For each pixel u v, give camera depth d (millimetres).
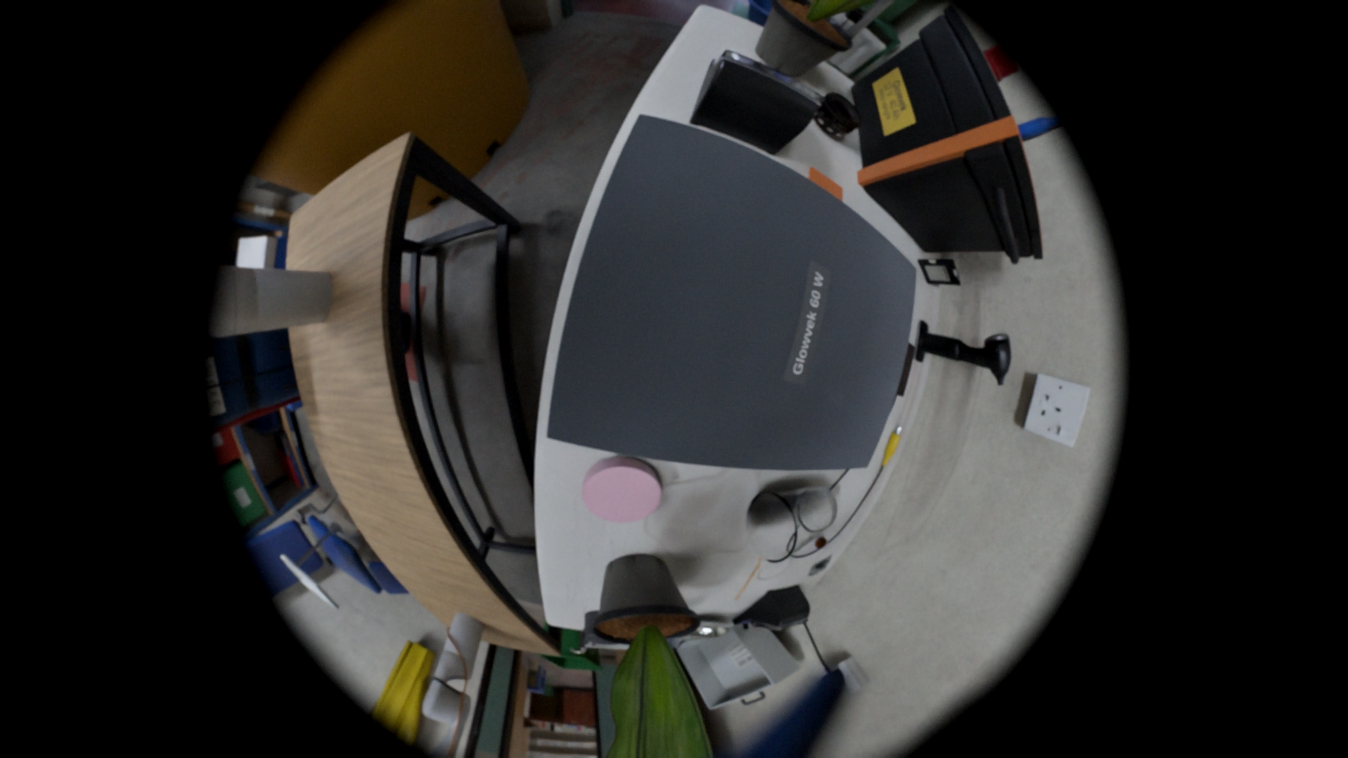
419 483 259
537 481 247
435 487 294
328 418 191
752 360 238
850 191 240
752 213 212
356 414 213
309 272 110
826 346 250
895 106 130
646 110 187
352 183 128
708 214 207
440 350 818
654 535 283
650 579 237
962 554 145
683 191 199
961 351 214
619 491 237
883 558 306
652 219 201
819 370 254
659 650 159
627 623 193
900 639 145
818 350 249
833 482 323
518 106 581
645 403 229
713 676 440
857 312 251
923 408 351
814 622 360
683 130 185
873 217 253
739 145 196
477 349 854
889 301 259
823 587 410
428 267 737
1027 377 122
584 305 206
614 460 240
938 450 288
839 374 260
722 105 156
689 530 289
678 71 175
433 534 277
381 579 436
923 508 274
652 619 197
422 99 203
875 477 352
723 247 215
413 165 189
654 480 240
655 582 234
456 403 871
